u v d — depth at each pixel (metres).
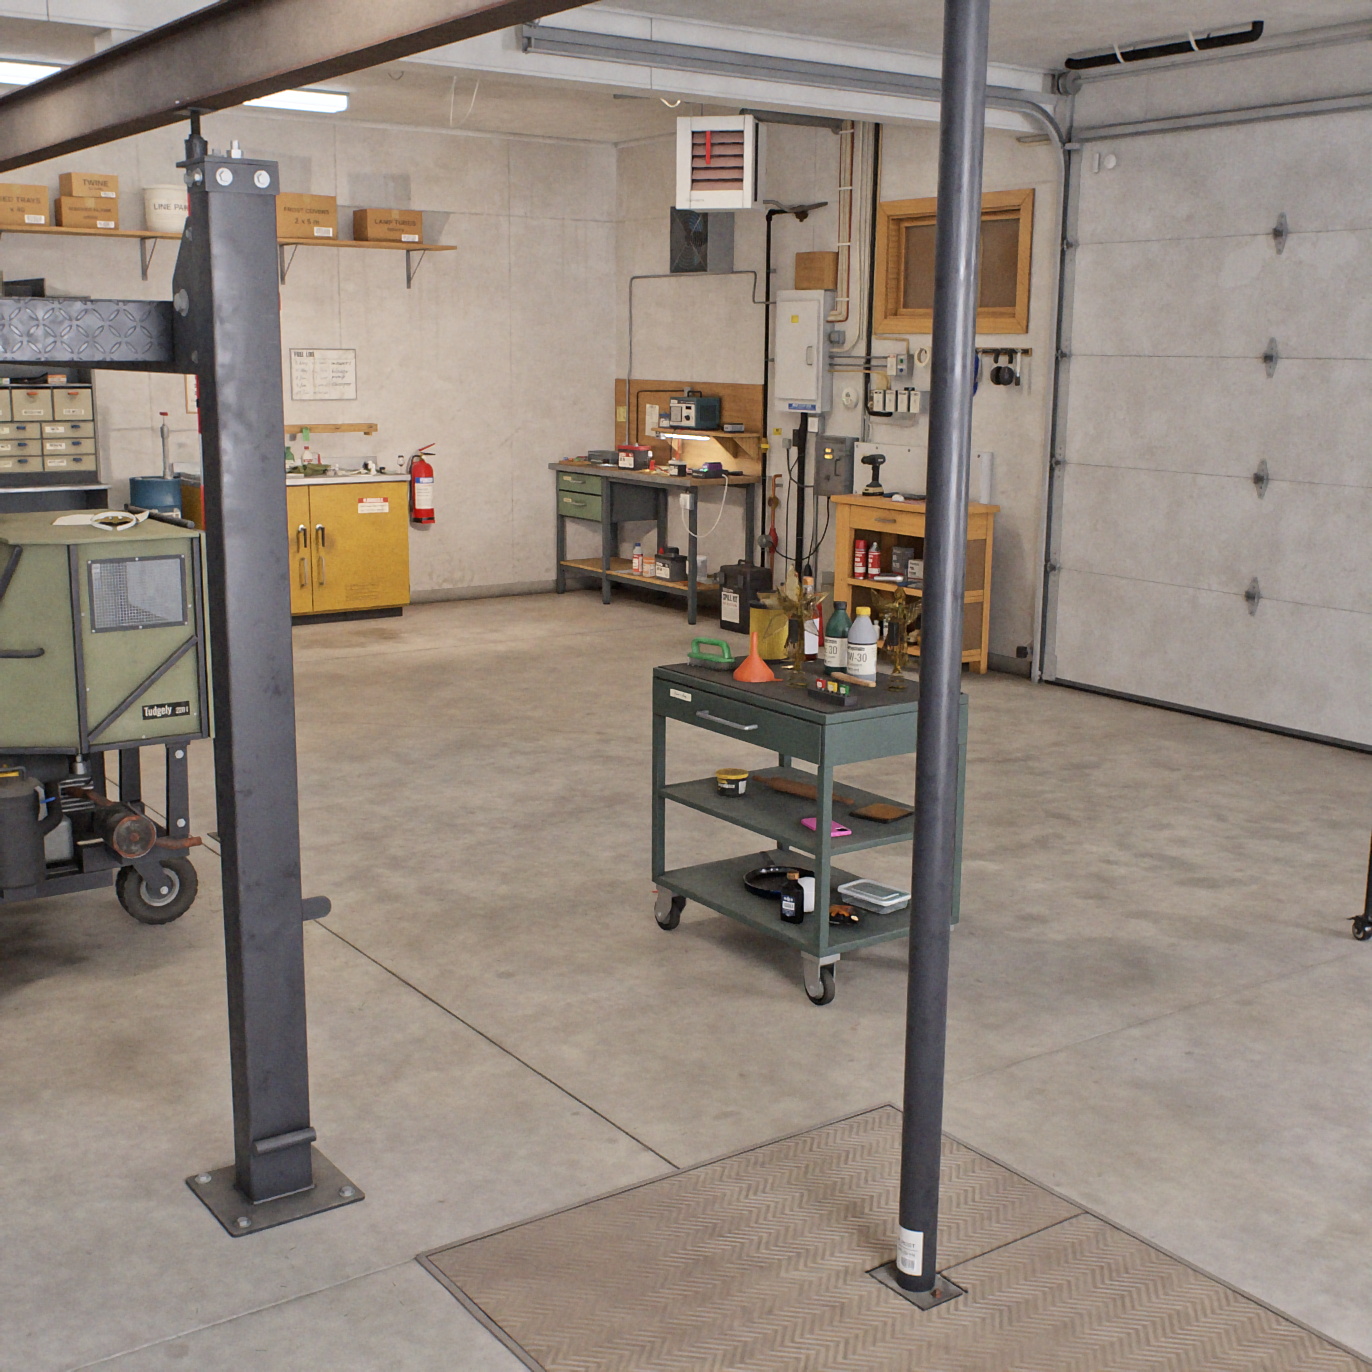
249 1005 3.343
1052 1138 3.765
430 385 11.139
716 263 10.641
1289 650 7.643
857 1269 3.205
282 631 3.251
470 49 6.623
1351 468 7.290
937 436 2.831
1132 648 8.373
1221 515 7.860
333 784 6.707
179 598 4.607
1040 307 8.690
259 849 3.299
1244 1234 3.365
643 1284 3.147
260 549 3.198
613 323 11.863
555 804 6.450
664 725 4.942
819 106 7.631
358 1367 2.899
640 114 10.193
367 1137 3.736
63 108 6.597
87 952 4.845
